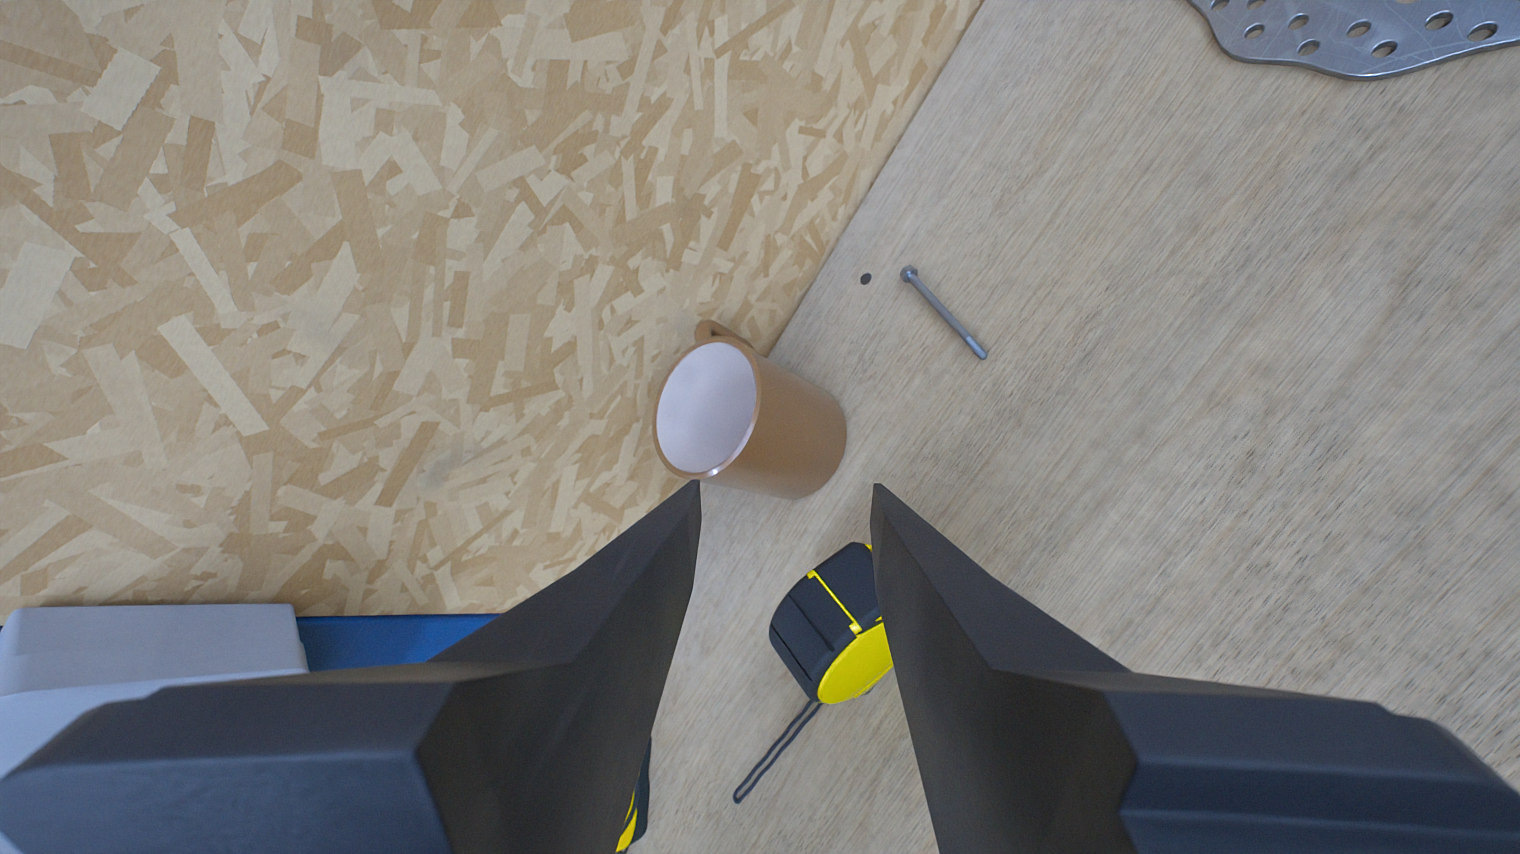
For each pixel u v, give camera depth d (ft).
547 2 0.871
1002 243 1.167
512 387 1.123
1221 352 0.924
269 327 0.865
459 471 1.145
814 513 1.279
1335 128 0.911
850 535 1.218
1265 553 0.844
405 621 1.229
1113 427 0.984
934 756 0.300
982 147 1.240
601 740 0.266
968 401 1.136
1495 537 0.737
